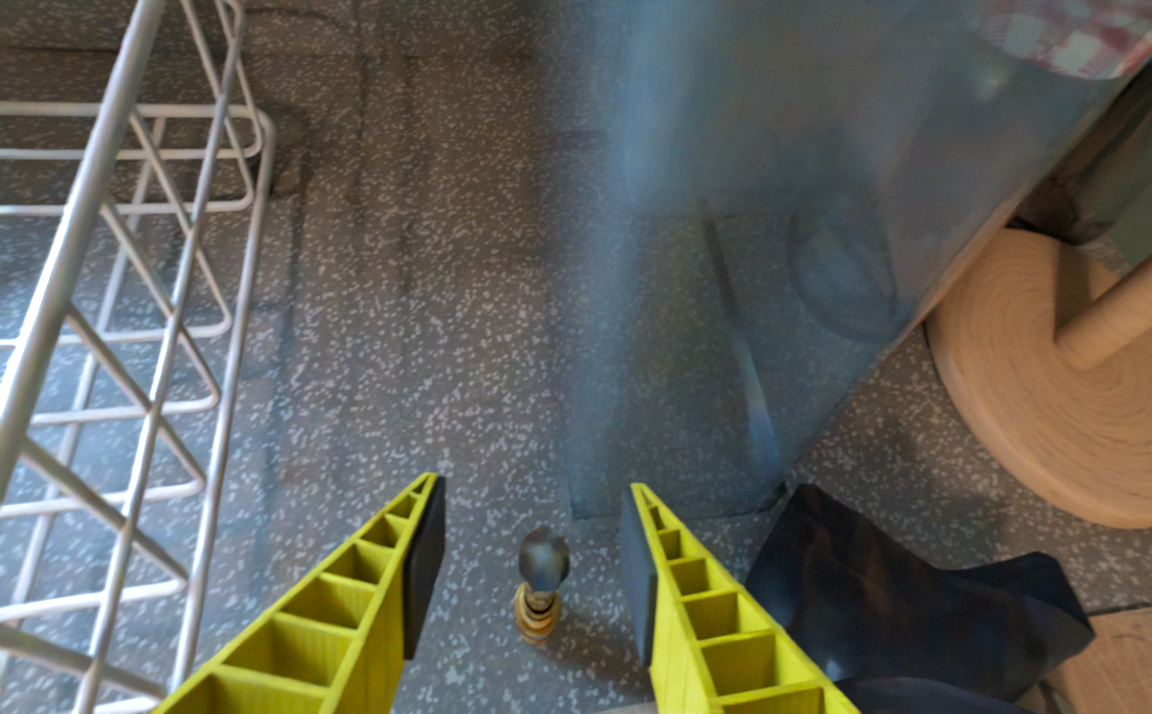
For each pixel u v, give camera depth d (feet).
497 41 1.242
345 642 0.242
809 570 0.768
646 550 0.336
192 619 0.654
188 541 0.765
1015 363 0.987
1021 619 0.702
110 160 0.516
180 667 0.632
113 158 0.520
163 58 1.152
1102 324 0.934
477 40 1.233
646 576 0.319
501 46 1.252
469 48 1.244
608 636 0.774
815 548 0.796
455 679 0.730
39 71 1.097
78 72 1.108
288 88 1.157
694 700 0.240
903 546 0.879
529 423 0.897
